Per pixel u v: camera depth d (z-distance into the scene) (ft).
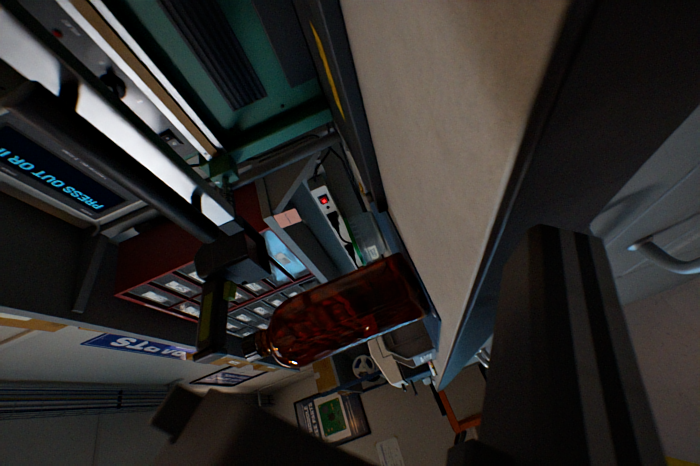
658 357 4.229
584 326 0.178
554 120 0.171
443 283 0.643
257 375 8.521
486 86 0.206
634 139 0.217
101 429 5.747
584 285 0.199
